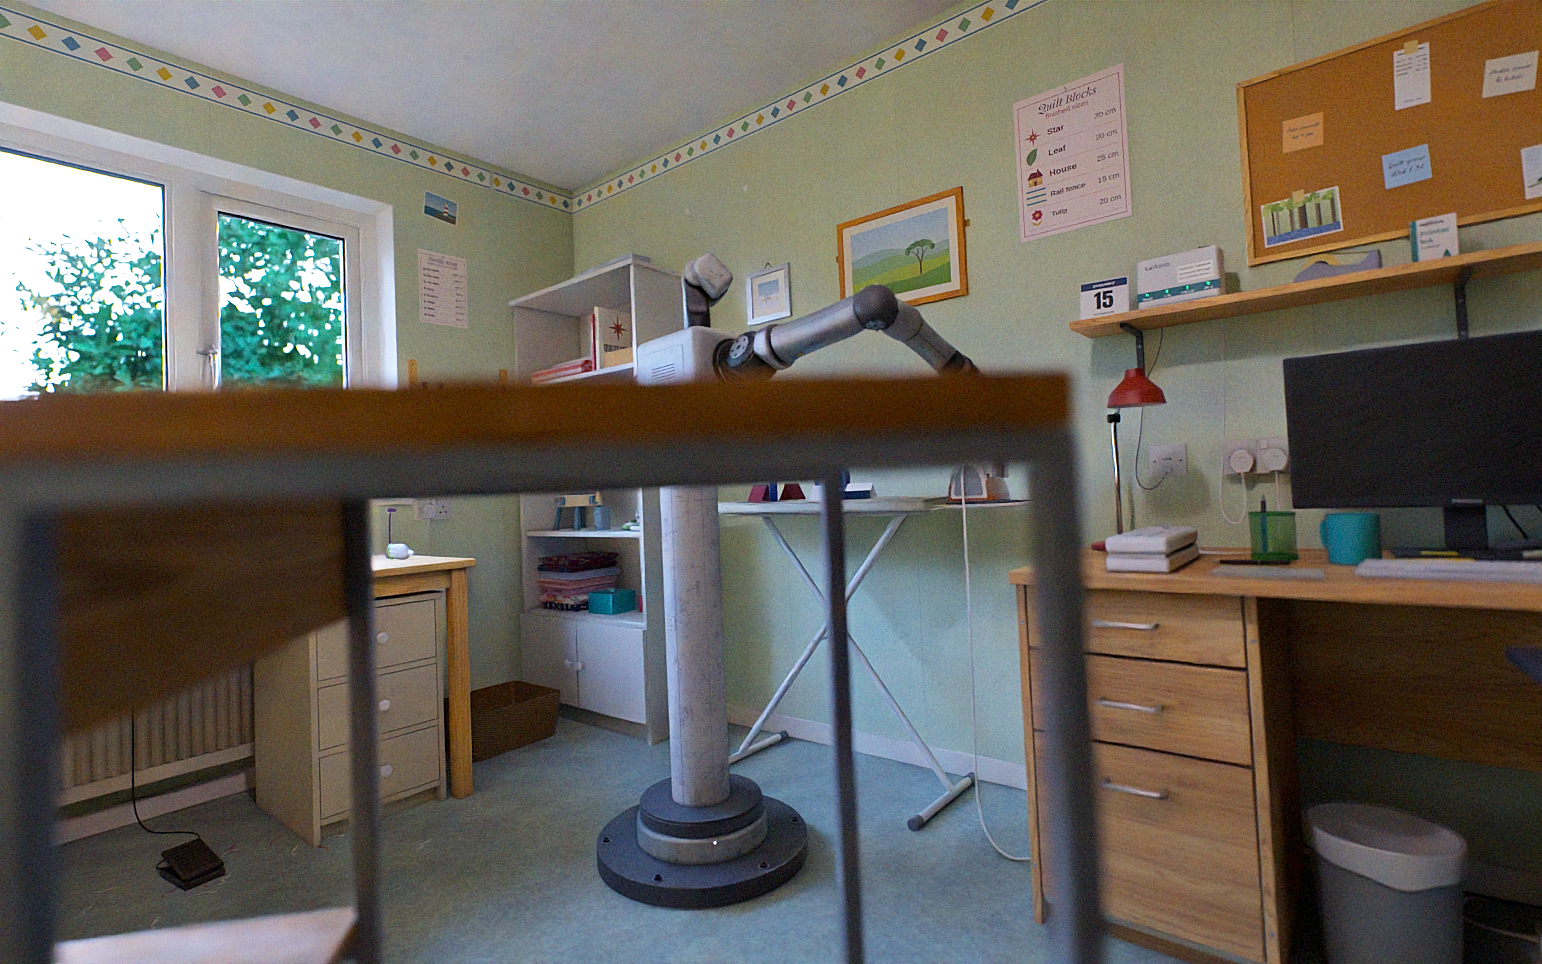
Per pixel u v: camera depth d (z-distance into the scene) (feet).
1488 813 5.120
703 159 9.961
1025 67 7.168
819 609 8.755
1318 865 4.448
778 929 5.062
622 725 9.332
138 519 1.536
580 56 8.241
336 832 6.811
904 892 5.453
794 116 8.972
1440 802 5.278
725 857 5.725
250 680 7.842
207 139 8.089
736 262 9.584
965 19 7.560
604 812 7.054
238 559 1.930
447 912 5.447
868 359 8.312
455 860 6.234
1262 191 5.921
